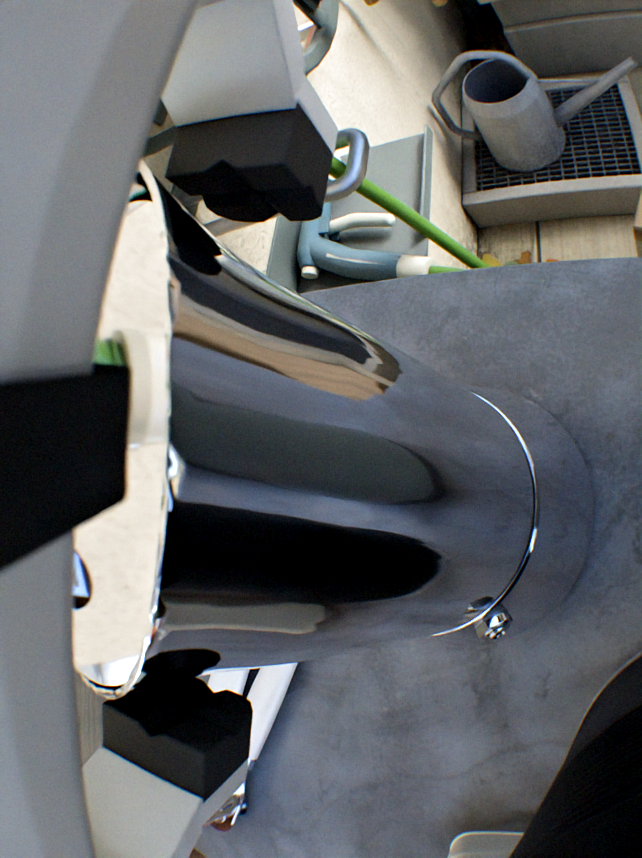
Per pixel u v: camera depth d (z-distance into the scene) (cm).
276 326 6.1
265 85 5.2
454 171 106.2
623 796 5.5
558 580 15.9
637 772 6.1
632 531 16.6
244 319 5.4
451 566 9.8
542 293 20.5
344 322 8.9
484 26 125.1
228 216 7.4
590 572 17.3
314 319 7.5
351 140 34.4
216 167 5.9
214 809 5.9
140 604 5.4
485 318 21.9
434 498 8.7
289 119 5.5
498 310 21.6
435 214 96.4
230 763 6.3
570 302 19.6
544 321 20.2
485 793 17.2
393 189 56.6
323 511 6.4
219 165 5.9
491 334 21.6
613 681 14.7
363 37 75.3
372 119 77.2
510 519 12.0
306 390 6.3
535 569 14.3
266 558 5.7
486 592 12.5
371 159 59.6
